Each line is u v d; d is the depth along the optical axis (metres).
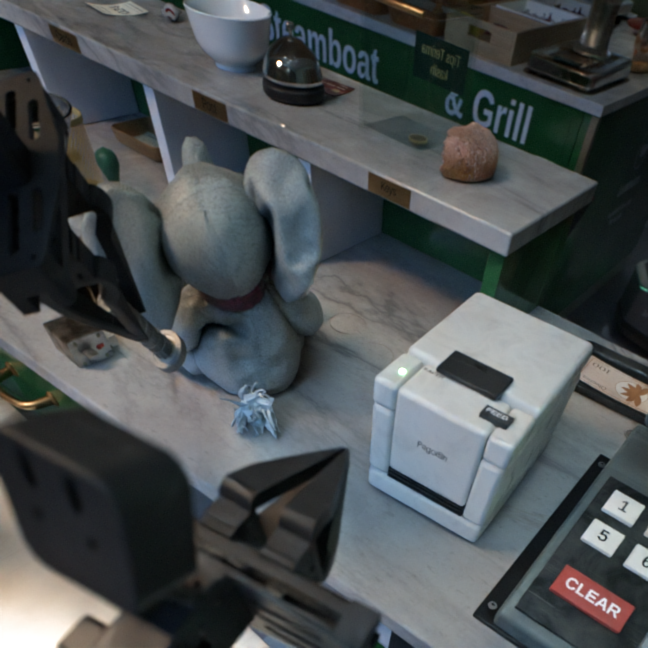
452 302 0.674
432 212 0.521
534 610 0.393
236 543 0.217
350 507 0.467
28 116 0.272
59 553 0.135
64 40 0.659
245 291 0.422
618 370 0.628
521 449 0.387
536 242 0.563
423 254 0.733
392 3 0.474
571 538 0.414
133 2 0.739
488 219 0.499
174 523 0.130
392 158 0.550
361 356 0.588
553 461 0.533
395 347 0.606
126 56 0.620
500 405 0.370
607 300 2.478
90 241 0.368
